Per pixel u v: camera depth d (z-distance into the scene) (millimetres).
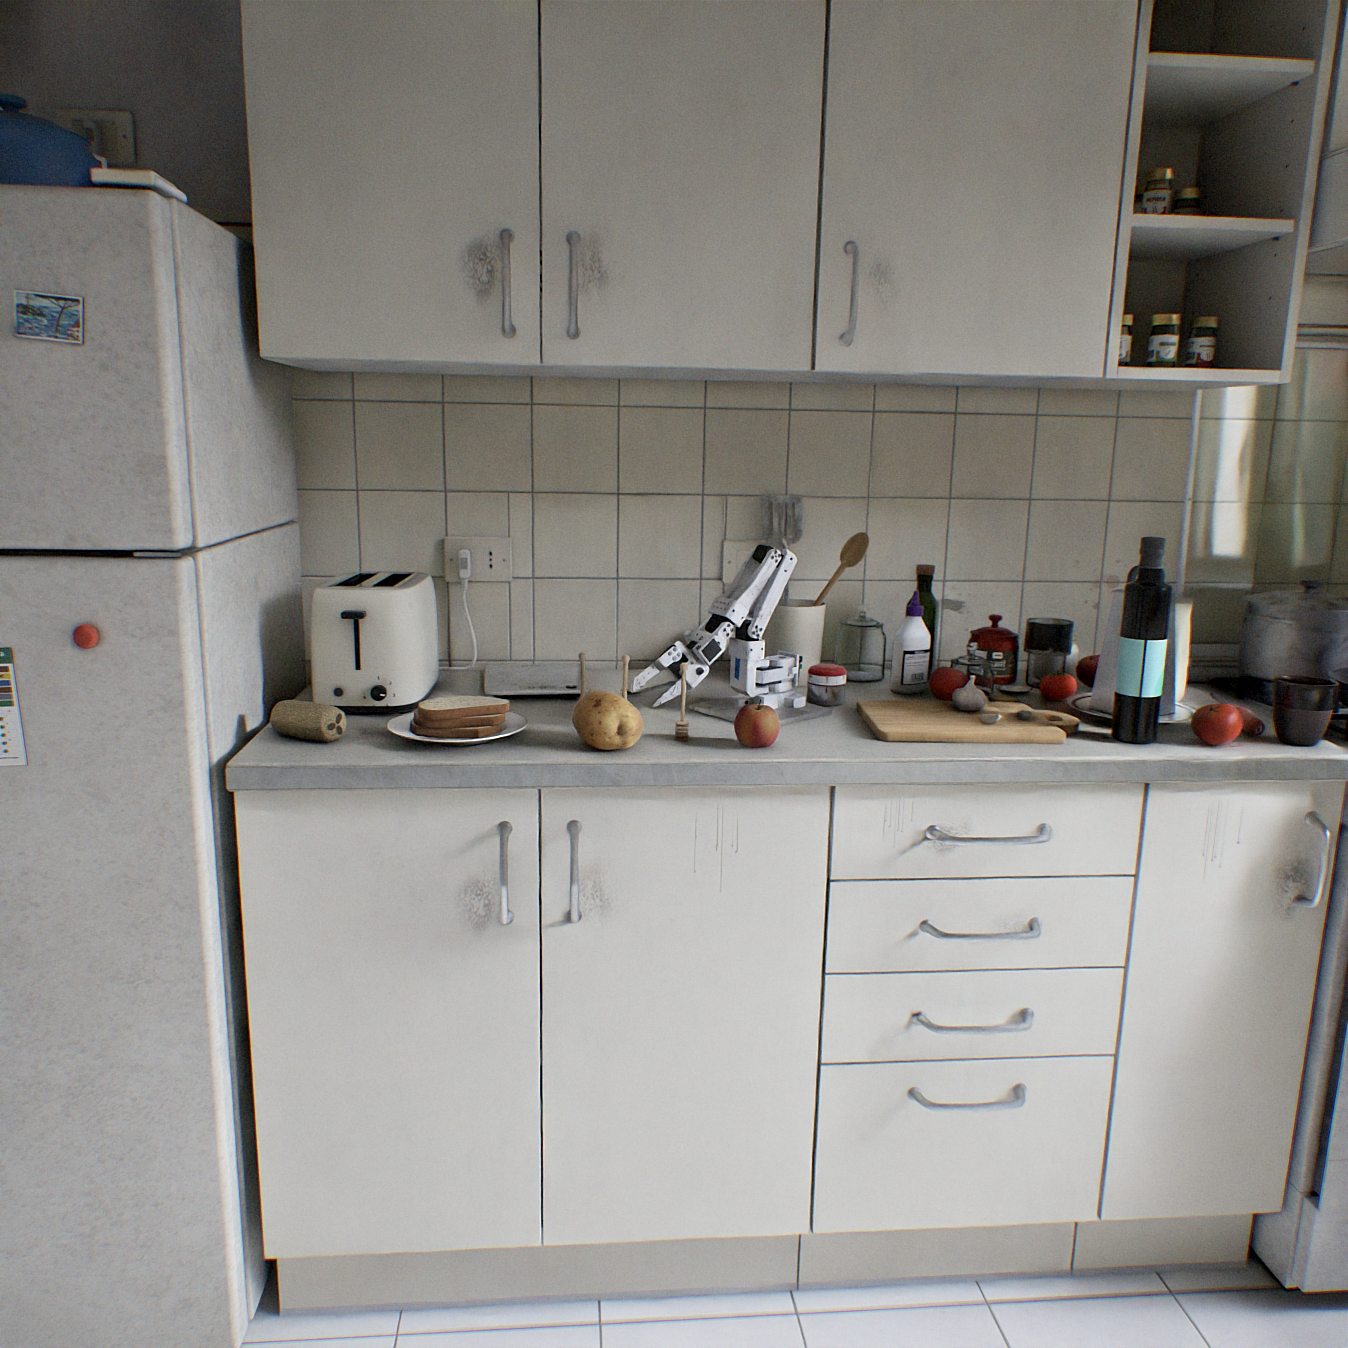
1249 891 1624
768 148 1589
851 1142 1653
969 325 1666
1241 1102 1699
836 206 1614
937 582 2086
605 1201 1637
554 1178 1622
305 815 1476
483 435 1958
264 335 1581
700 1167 1639
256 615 1664
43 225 1258
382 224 1565
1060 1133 1682
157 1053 1477
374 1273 1701
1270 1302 1766
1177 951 1634
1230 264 1852
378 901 1510
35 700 1367
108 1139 1496
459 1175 1607
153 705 1381
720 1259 1751
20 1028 1453
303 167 1541
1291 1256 1744
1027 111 1610
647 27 1542
